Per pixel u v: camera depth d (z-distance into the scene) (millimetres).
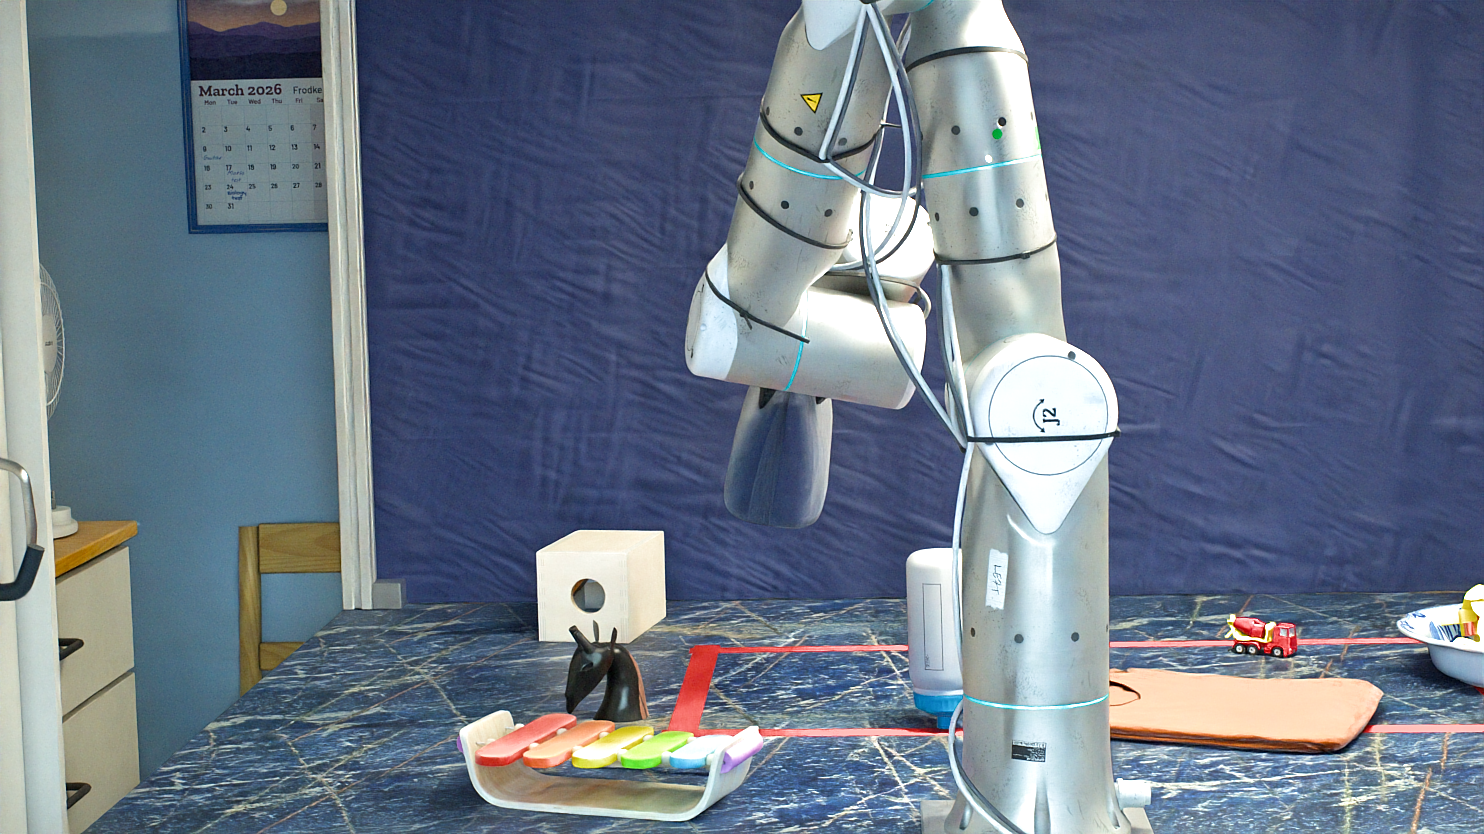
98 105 3906
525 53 3259
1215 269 3241
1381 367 3239
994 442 2001
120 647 3459
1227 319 3247
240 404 3946
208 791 2358
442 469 3329
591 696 2740
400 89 3276
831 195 2151
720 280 2218
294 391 3939
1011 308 2091
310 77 3873
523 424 3312
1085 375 2000
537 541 3328
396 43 3270
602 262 3285
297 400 3941
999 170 2065
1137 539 3283
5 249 2611
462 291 3301
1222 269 3241
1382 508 3256
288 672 2906
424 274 3303
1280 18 3199
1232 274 3241
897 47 2178
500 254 3291
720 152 3259
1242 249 3236
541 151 3272
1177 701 2570
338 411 3276
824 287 2326
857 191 2176
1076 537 2029
